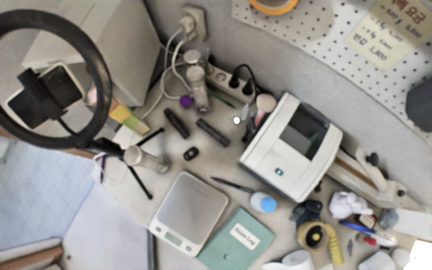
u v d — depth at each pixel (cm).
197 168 54.3
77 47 19.9
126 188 52.9
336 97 42.0
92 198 122.6
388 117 34.4
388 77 25.4
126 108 43.9
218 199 49.3
